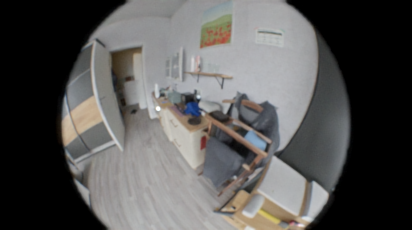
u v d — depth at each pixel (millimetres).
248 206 196
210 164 556
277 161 390
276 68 359
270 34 253
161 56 1486
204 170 665
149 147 1319
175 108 911
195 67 825
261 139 393
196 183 940
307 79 216
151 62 1416
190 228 424
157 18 735
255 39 355
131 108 2586
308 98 251
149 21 686
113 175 645
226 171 445
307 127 262
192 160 851
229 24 400
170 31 1102
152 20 709
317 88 154
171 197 728
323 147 154
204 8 403
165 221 440
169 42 1270
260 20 222
